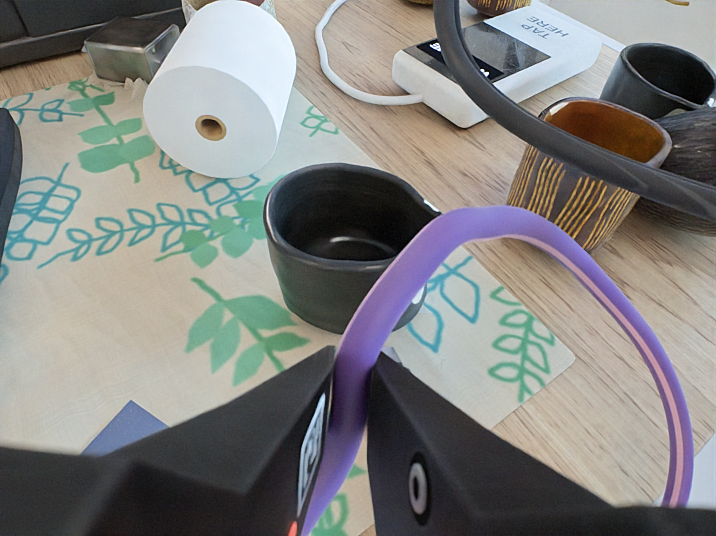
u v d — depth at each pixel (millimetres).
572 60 347
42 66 351
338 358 86
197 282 230
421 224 203
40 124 304
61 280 227
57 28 341
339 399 87
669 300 239
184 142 257
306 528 90
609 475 182
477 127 326
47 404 183
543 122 137
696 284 246
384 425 74
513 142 317
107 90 330
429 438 55
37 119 307
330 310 191
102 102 322
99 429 182
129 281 228
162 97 235
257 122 245
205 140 255
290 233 217
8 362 198
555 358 213
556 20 376
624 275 248
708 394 206
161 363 201
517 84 318
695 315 234
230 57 231
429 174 291
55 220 251
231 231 252
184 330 213
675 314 233
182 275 232
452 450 53
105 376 194
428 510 51
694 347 222
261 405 60
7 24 322
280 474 52
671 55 306
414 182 286
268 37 262
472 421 62
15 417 179
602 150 128
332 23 416
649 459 187
